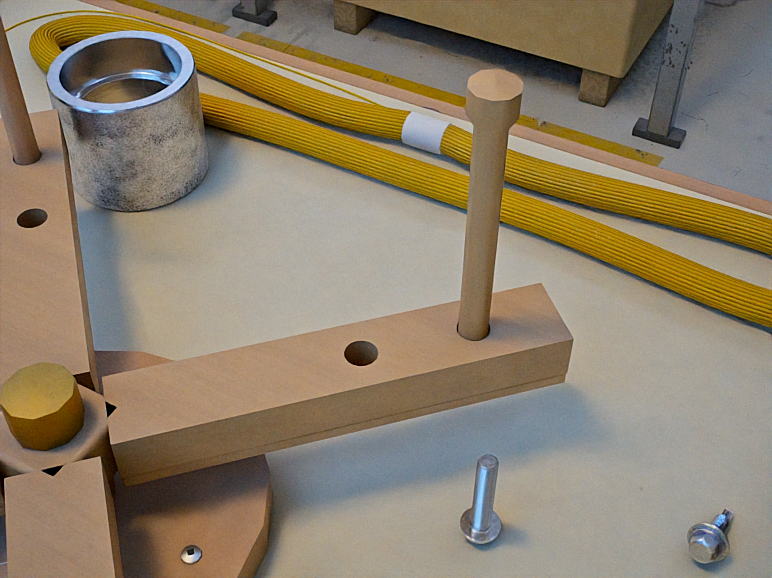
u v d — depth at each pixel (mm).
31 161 472
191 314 491
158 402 373
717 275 485
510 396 455
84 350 391
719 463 429
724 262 517
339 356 389
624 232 533
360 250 523
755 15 2447
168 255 520
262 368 384
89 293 501
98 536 333
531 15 2106
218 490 398
